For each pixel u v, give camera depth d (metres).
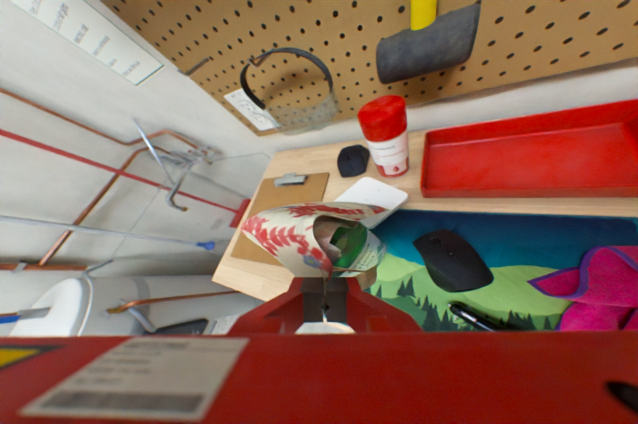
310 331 1.095
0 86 0.535
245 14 0.247
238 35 0.274
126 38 0.326
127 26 0.306
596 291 0.193
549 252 0.236
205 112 0.486
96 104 0.538
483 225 0.279
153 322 0.565
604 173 0.247
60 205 0.644
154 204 0.865
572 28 0.206
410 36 0.201
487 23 0.214
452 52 0.199
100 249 0.735
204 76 0.356
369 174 0.412
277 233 0.104
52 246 0.638
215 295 0.715
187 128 0.577
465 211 0.298
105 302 0.511
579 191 0.228
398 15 0.221
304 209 0.136
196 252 1.050
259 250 0.440
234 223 1.145
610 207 0.233
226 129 0.545
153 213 0.866
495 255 0.257
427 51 0.203
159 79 0.404
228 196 1.188
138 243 0.830
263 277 0.403
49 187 0.622
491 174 0.304
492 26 0.216
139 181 0.815
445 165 0.344
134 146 0.790
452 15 0.184
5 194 0.558
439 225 0.304
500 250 0.257
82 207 0.686
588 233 0.229
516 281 0.236
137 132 0.662
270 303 0.062
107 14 0.293
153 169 0.853
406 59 0.214
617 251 0.205
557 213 0.251
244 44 0.285
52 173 0.624
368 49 0.262
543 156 0.285
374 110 0.246
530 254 0.243
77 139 0.661
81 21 0.311
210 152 0.670
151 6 0.257
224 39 0.283
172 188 0.668
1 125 0.542
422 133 0.403
